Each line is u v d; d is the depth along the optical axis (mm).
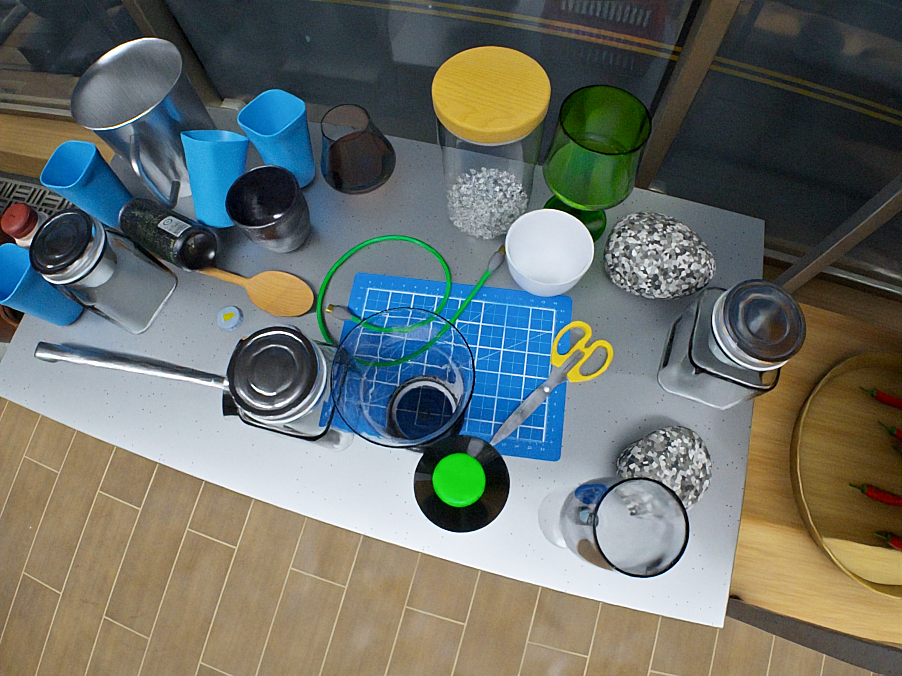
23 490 1189
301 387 350
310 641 1069
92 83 478
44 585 1105
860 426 613
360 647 1064
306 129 509
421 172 576
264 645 1066
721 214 549
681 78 736
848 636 343
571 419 475
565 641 1059
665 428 431
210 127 545
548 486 454
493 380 487
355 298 520
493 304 514
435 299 517
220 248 549
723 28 635
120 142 468
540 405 477
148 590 1107
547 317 508
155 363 504
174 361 504
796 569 561
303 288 517
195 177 492
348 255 536
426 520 447
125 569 1123
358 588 1109
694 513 442
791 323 360
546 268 523
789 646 1029
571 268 512
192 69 1062
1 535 1147
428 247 535
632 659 1040
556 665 1042
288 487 459
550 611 1083
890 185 431
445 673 1042
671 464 415
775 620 446
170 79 529
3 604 1084
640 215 504
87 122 463
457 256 537
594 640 1058
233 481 461
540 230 508
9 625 1066
